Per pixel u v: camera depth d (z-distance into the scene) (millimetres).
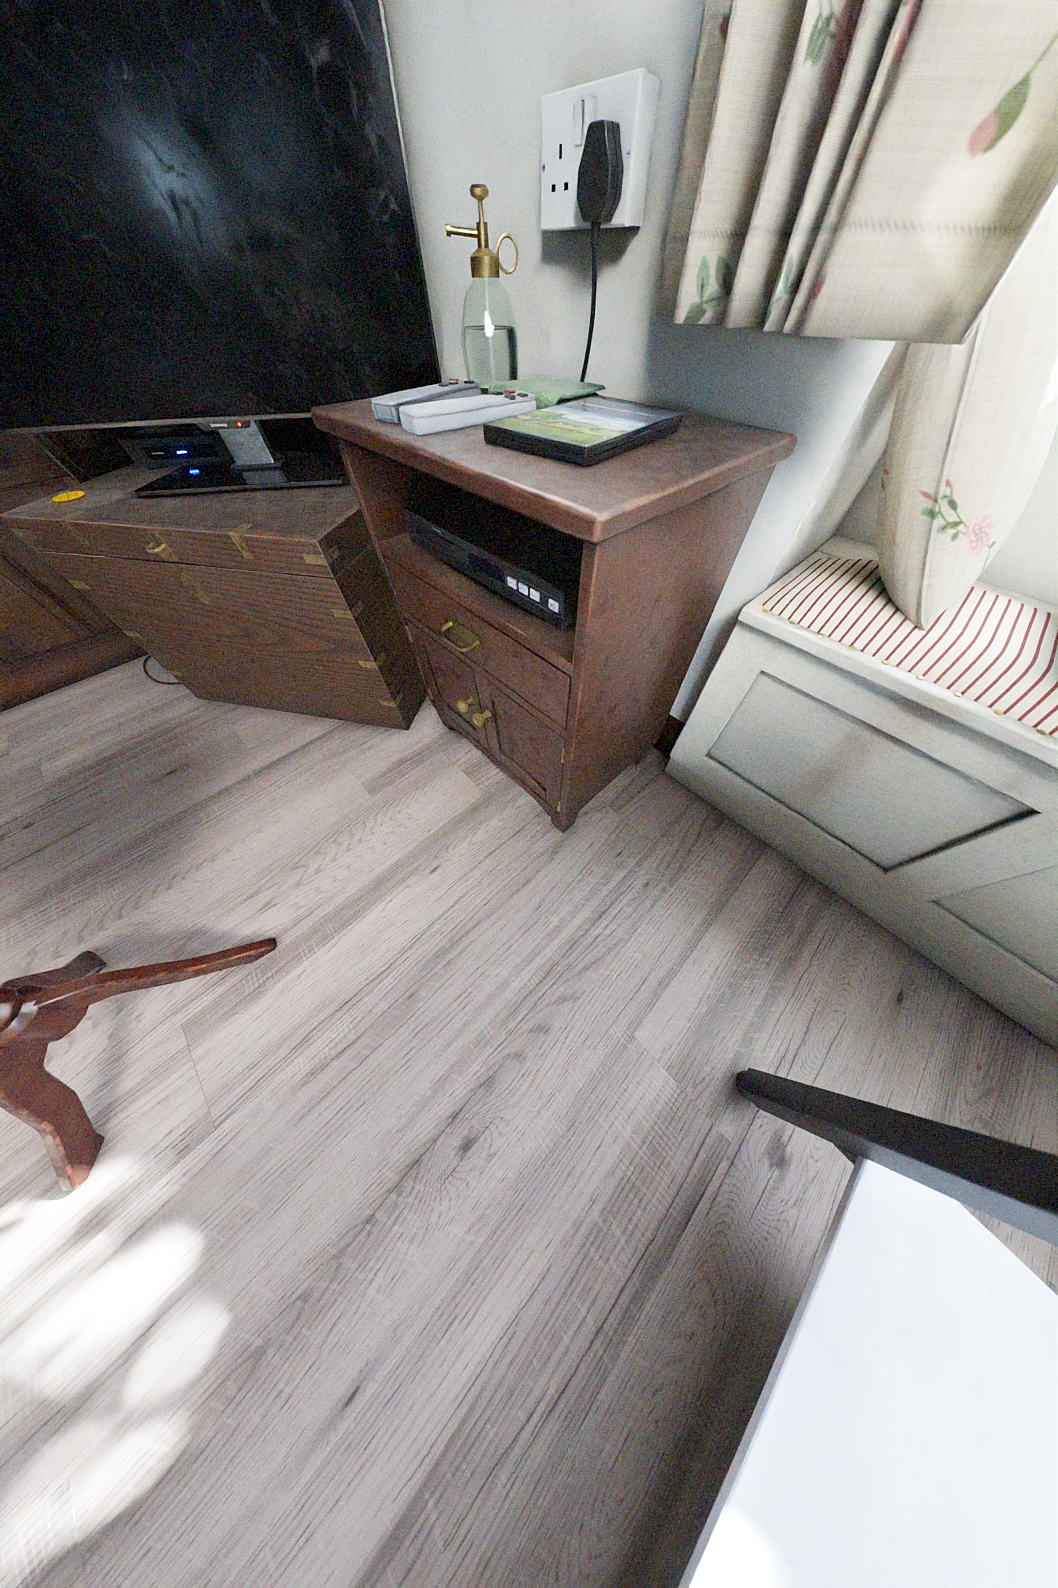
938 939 593
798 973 645
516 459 329
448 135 483
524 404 416
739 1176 498
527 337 572
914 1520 241
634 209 392
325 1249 457
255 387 628
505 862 761
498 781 880
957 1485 249
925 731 440
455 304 624
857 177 226
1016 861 449
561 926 688
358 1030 592
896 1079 560
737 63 241
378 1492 362
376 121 452
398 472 548
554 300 515
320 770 895
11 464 796
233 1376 401
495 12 383
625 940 675
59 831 793
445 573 527
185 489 679
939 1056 576
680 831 806
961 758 430
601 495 277
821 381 383
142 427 755
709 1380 403
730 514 417
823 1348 284
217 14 384
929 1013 610
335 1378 402
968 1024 601
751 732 636
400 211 510
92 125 421
